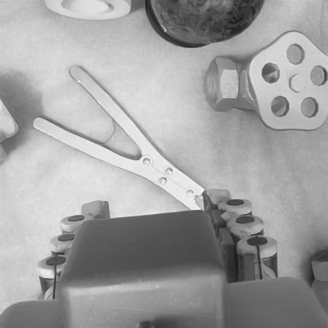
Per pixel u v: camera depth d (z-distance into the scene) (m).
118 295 0.098
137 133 0.365
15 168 0.352
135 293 0.098
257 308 0.123
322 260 0.391
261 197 0.390
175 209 0.375
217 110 0.369
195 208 0.375
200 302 0.099
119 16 0.356
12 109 0.353
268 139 0.393
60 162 0.359
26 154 0.354
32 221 0.353
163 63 0.377
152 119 0.374
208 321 0.100
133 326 0.100
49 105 0.358
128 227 0.122
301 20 0.404
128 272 0.099
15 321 0.126
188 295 0.098
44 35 0.359
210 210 0.249
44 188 0.356
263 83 0.296
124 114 0.363
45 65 0.359
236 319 0.119
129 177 0.369
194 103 0.381
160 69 0.377
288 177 0.396
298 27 0.403
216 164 0.383
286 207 0.395
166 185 0.368
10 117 0.313
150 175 0.366
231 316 0.120
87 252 0.110
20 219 0.351
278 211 0.393
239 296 0.129
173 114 0.378
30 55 0.356
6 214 0.349
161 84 0.376
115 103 0.362
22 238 0.351
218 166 0.384
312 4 0.407
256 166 0.390
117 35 0.371
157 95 0.375
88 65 0.365
